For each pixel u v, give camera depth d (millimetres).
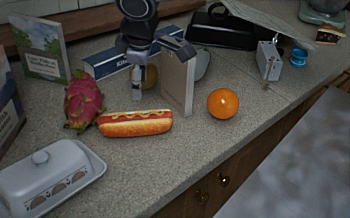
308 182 686
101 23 914
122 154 660
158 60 948
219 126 776
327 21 1324
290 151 749
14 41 774
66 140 587
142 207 577
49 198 538
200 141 727
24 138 647
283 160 723
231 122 794
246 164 979
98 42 965
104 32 1015
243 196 630
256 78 966
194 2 1155
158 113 701
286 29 1110
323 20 1324
